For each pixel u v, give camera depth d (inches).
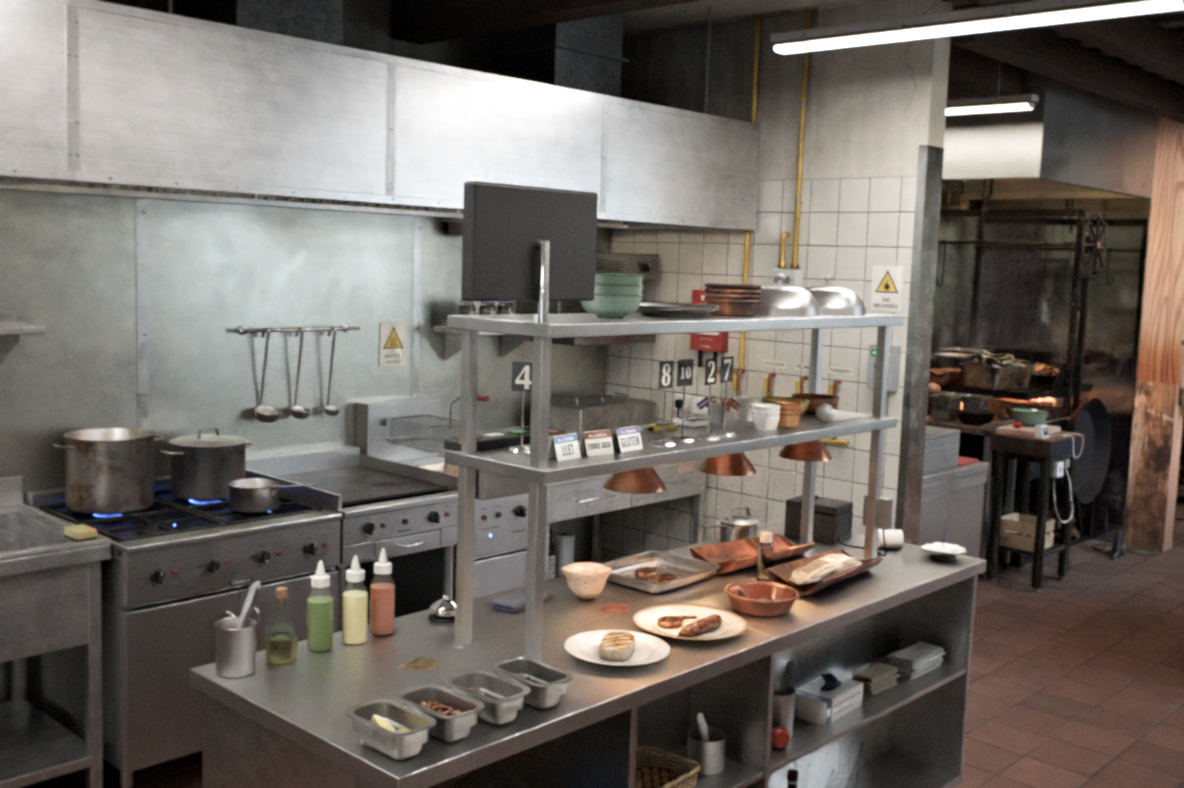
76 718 156.24
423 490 183.00
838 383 210.59
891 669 143.83
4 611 137.97
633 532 247.72
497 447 111.72
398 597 198.52
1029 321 333.58
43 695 163.45
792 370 218.41
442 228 214.33
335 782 89.01
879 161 203.91
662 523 242.10
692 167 205.95
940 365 320.32
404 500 175.58
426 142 162.78
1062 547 276.21
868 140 205.15
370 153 156.15
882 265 204.54
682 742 124.43
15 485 162.59
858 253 207.65
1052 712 194.60
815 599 130.15
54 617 142.37
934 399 288.59
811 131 212.92
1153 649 229.65
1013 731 185.94
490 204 96.59
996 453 272.17
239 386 187.25
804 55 210.87
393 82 157.67
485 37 217.36
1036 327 332.30
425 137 162.56
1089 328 322.29
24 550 138.33
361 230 201.37
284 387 193.34
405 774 82.88
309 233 193.91
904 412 203.06
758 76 220.11
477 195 95.47
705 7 211.68
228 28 139.54
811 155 213.20
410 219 208.82
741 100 223.03
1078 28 183.00
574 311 239.97
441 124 164.39
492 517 188.14
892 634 156.74
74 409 168.33
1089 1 150.17
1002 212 311.88
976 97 264.57
